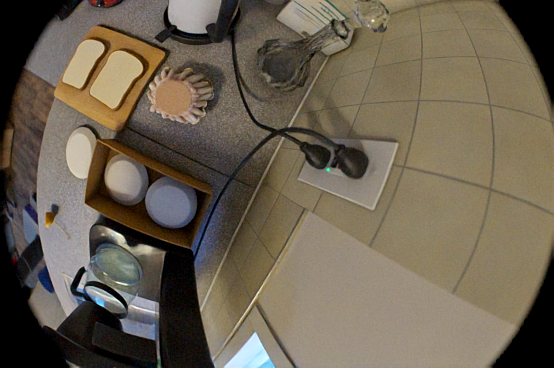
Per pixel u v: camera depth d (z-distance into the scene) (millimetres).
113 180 219
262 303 235
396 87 184
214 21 201
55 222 127
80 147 163
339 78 314
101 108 176
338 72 327
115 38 136
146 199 254
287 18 295
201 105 247
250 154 254
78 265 177
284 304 202
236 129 346
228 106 325
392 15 227
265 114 369
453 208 92
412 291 96
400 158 155
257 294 244
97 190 205
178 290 207
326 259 189
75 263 171
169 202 272
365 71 252
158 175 284
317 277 186
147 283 268
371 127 203
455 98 105
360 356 91
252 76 330
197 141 312
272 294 229
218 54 280
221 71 296
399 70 185
